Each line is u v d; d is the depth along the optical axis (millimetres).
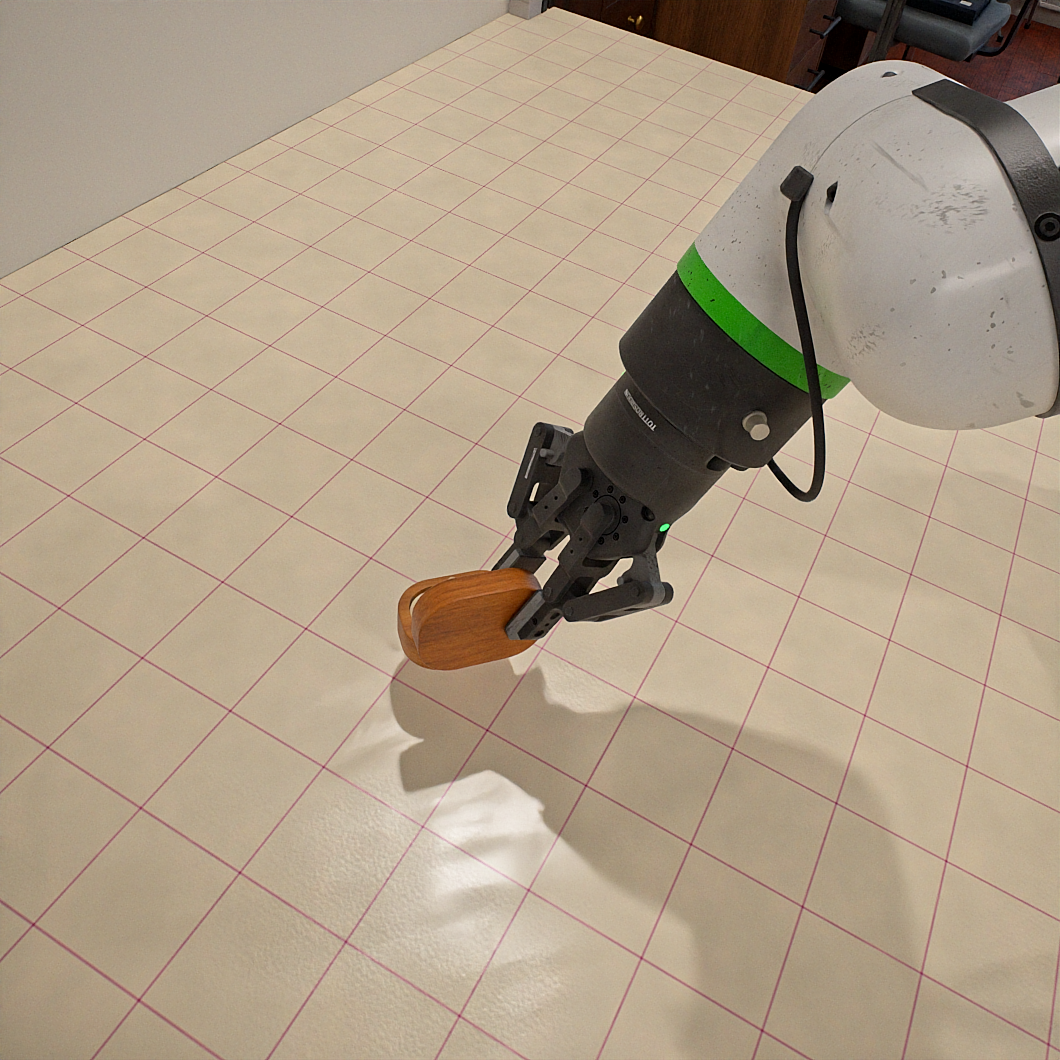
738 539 753
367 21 1177
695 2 2382
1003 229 281
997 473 852
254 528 697
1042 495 839
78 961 485
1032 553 786
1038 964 549
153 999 477
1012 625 728
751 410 448
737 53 2409
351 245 971
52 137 848
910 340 291
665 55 1438
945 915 562
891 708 660
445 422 804
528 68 1338
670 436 471
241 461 741
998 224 282
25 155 831
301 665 622
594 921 533
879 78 402
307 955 501
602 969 515
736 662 670
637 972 517
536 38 1418
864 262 299
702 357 444
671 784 597
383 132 1149
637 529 500
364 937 511
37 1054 455
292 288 907
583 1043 489
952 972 539
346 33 1151
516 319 919
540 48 1394
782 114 1342
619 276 996
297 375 820
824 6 2481
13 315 826
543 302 945
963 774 630
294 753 579
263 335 852
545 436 555
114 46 868
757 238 426
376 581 678
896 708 660
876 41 1282
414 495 740
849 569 746
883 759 630
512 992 501
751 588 719
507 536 724
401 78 1261
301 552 687
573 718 621
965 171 290
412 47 1285
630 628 678
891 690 670
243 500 714
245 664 617
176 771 561
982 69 3830
